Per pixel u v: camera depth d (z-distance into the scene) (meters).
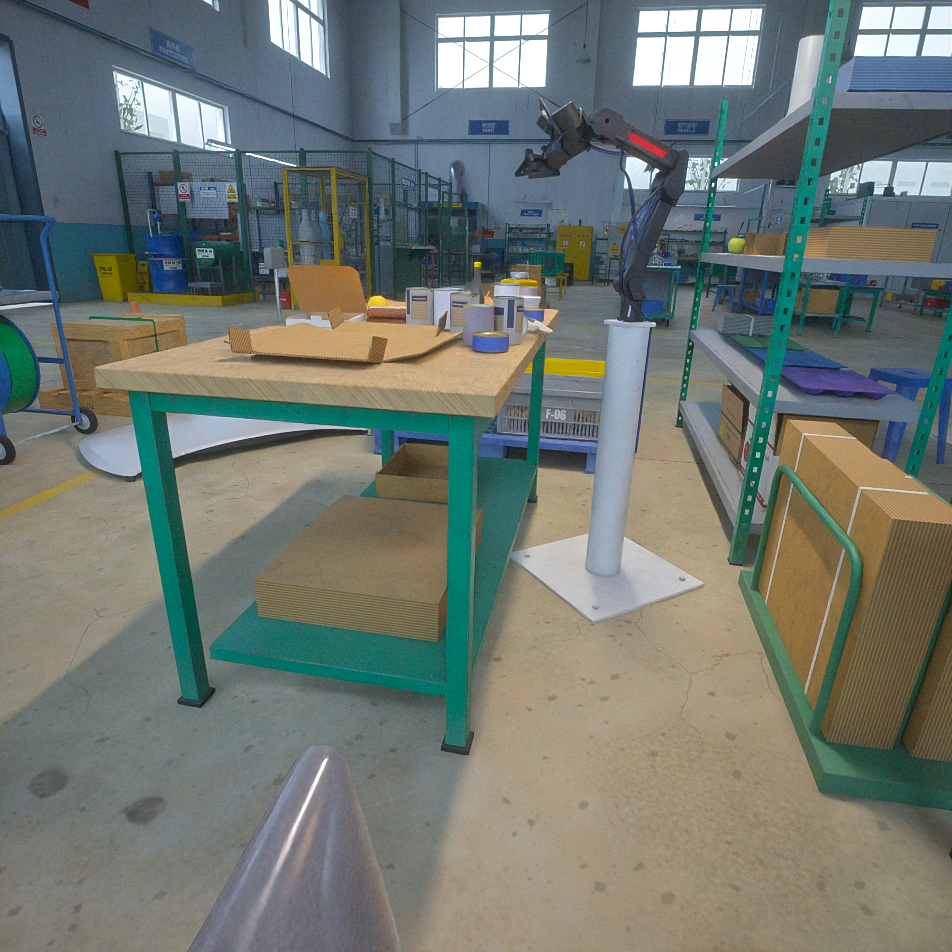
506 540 1.863
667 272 9.150
